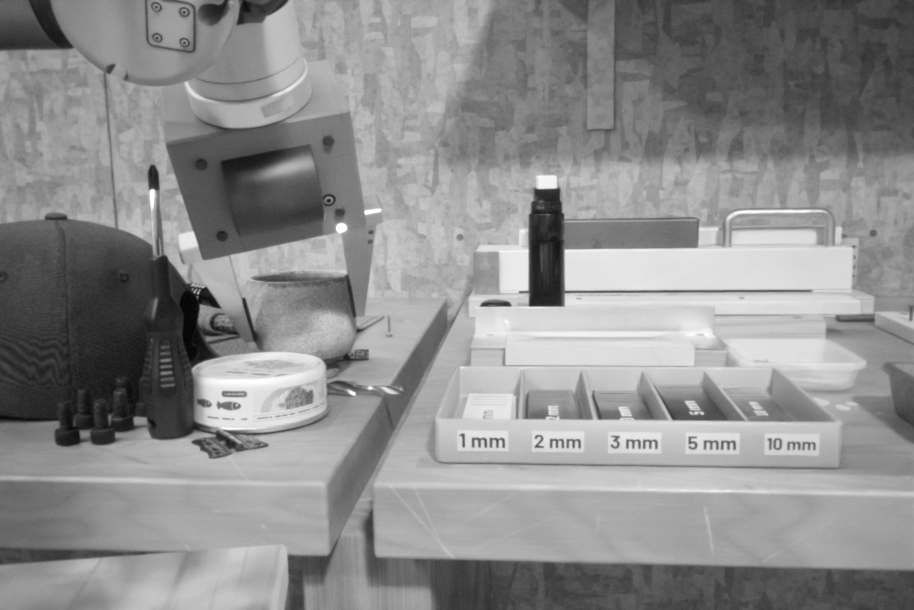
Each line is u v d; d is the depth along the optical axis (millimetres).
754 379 520
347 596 447
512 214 956
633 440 416
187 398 477
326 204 488
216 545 416
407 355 678
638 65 919
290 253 987
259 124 440
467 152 950
